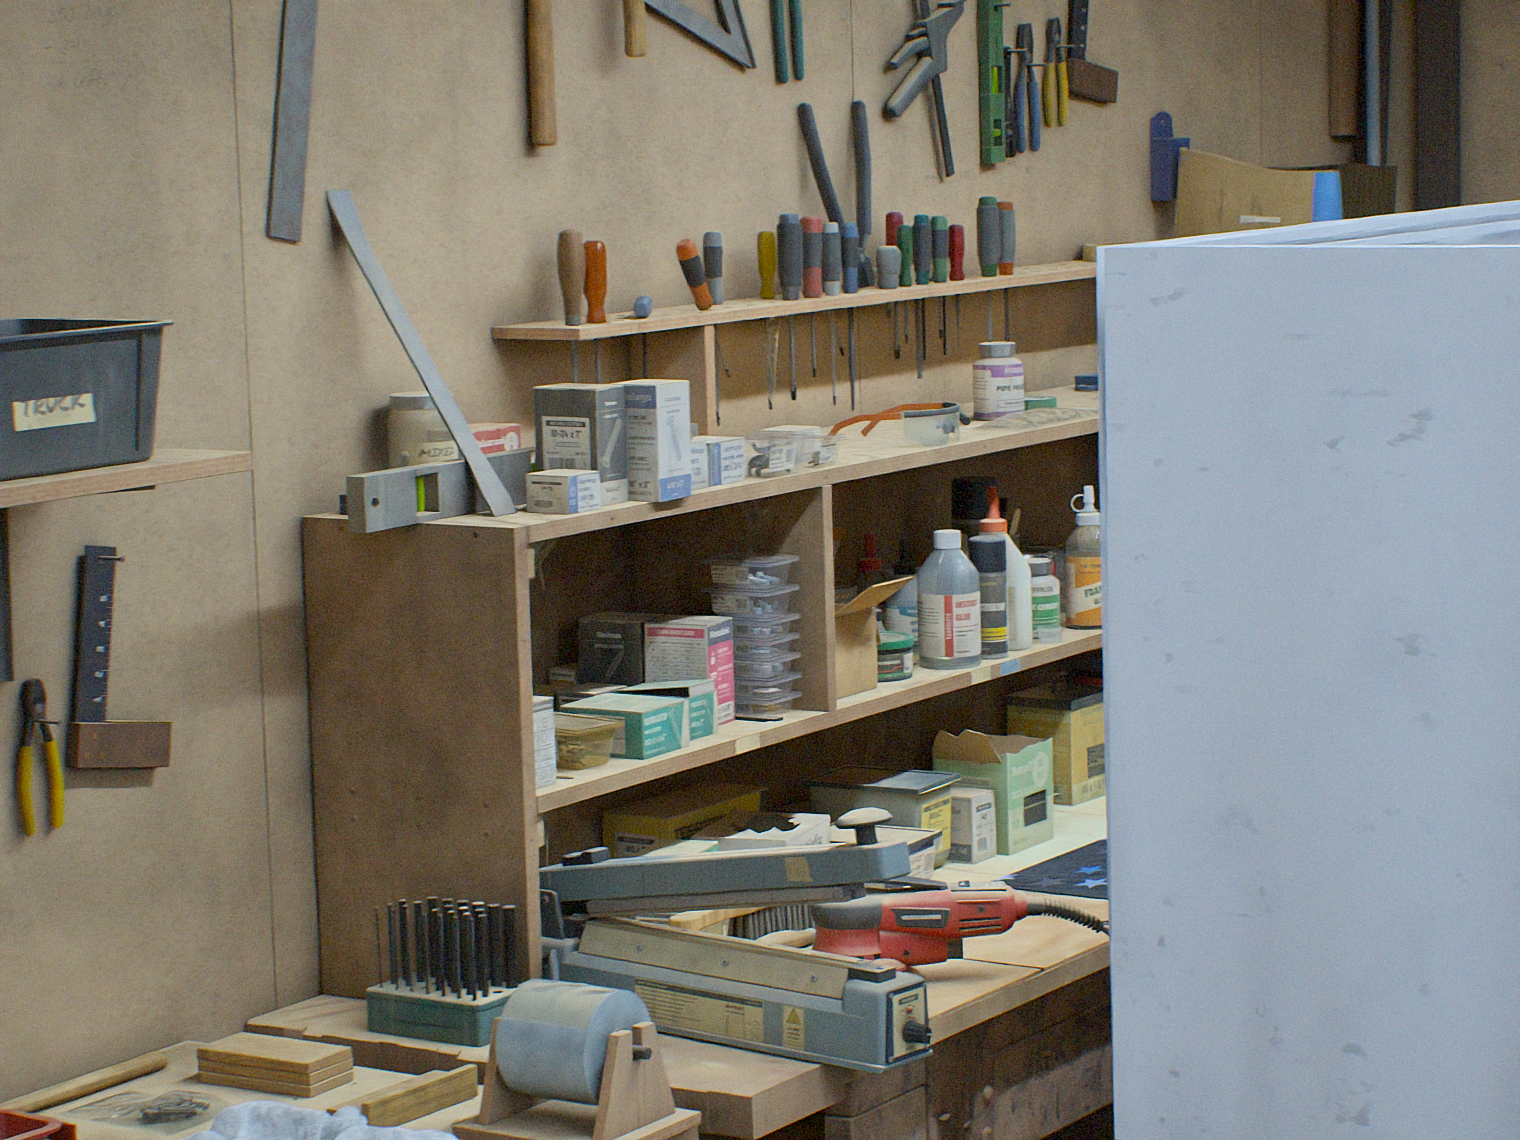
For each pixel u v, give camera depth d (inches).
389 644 157.17
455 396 167.65
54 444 133.76
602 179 176.20
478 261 168.58
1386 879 137.45
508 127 169.95
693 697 166.89
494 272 169.60
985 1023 161.00
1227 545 139.66
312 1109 143.41
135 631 150.98
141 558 151.07
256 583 157.00
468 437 158.14
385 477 153.21
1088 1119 172.86
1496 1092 136.73
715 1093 144.60
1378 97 241.48
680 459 161.79
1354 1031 138.72
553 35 172.46
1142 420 140.62
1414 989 137.44
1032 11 209.58
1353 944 138.35
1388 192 224.94
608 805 178.31
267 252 156.58
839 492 194.25
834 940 159.69
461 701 155.43
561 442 160.06
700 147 182.86
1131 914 143.23
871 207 193.18
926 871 178.44
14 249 144.31
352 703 158.67
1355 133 244.40
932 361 202.32
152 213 150.64
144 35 149.77
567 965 156.54
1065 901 175.76
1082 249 215.80
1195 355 139.34
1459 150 242.29
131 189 149.56
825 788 182.92
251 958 157.90
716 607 173.10
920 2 198.24
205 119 153.00
